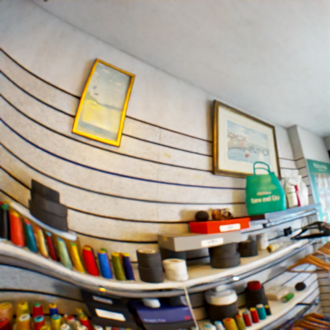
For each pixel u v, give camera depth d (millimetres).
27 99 369
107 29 793
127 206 630
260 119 1832
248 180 1194
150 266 411
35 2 379
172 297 438
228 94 1479
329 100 1802
